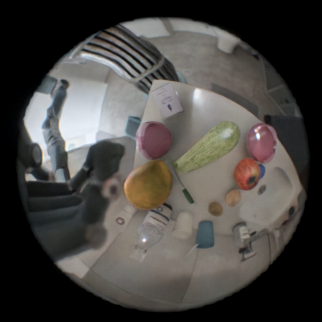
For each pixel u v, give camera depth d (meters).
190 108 0.171
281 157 0.098
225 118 0.151
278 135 0.325
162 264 0.163
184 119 0.186
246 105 0.560
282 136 0.262
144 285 0.078
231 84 0.530
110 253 0.147
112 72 0.863
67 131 0.785
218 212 0.194
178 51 0.498
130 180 0.189
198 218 0.283
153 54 0.194
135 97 0.979
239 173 0.142
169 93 0.155
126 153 0.749
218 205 0.206
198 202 0.256
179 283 0.094
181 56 0.540
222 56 0.334
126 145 0.909
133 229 0.257
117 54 0.132
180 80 0.563
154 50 0.170
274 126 0.351
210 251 0.213
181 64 0.611
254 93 0.427
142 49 0.143
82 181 0.063
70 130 0.835
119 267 0.116
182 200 0.274
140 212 0.331
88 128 1.208
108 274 0.076
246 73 0.325
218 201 0.230
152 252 0.198
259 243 0.164
